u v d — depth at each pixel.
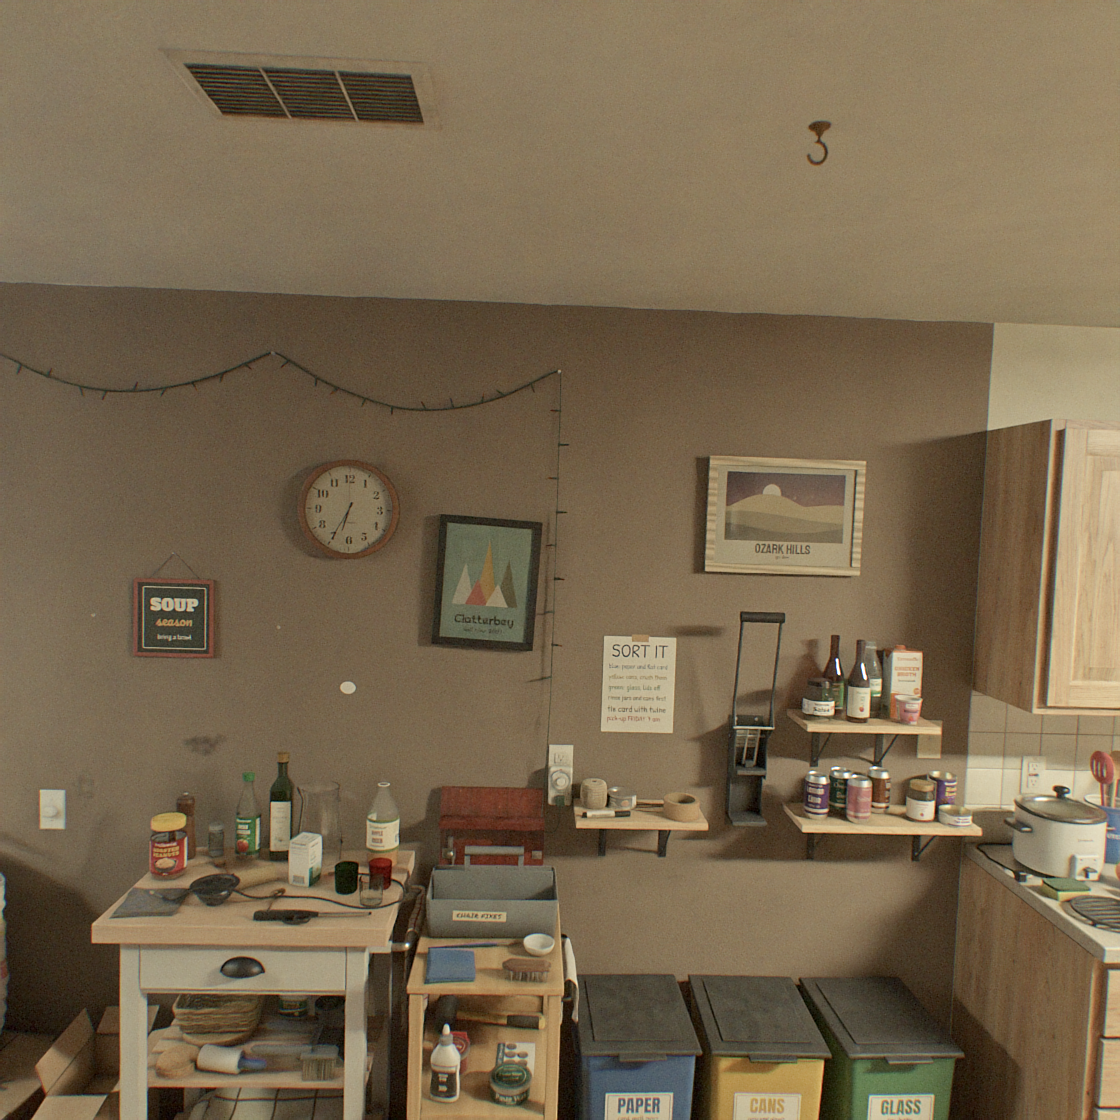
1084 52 1.060
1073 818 2.246
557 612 2.465
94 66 1.173
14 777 2.440
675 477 2.453
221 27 1.067
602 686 2.483
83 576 2.412
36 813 2.449
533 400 2.426
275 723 2.457
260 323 2.386
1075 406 2.481
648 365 2.431
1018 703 2.281
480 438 2.427
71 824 2.454
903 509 2.482
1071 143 1.309
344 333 2.396
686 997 2.550
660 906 2.530
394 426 2.417
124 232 1.892
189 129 1.360
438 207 1.673
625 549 2.461
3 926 2.271
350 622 2.446
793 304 2.326
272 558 2.427
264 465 2.411
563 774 2.450
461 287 2.262
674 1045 2.155
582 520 2.451
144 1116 2.030
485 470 2.433
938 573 2.497
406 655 2.458
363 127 1.333
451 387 2.415
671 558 2.467
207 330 2.382
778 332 2.438
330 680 2.455
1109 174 1.417
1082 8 0.971
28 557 2.404
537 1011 2.313
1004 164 1.392
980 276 2.013
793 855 2.535
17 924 2.467
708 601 2.479
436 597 2.422
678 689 2.492
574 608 2.466
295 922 1.962
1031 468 2.254
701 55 1.095
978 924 2.447
